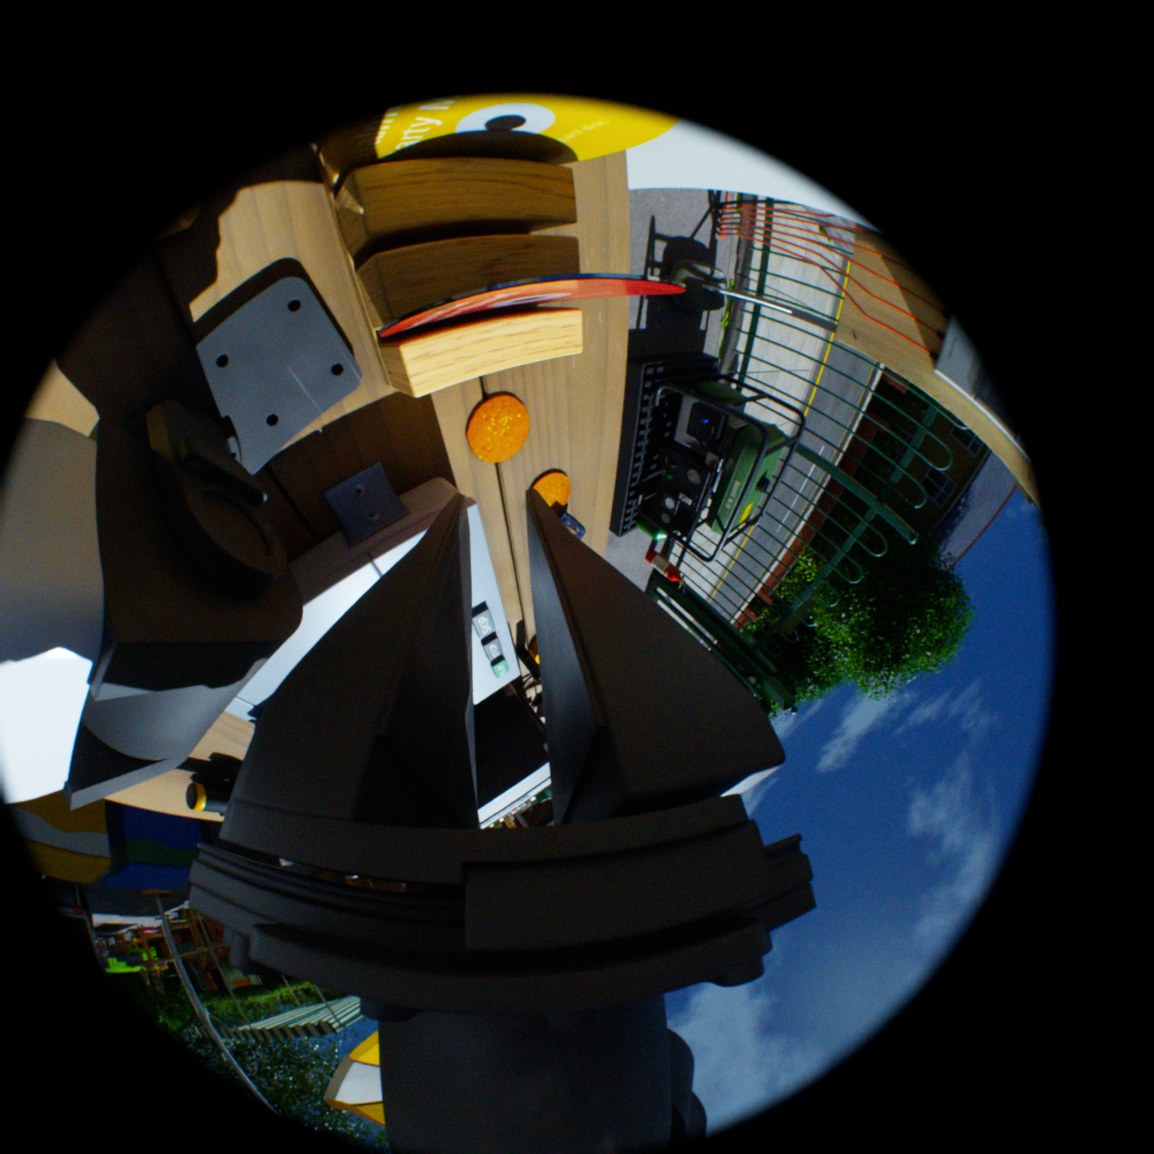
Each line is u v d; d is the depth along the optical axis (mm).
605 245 113
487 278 84
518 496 257
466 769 74
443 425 175
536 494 76
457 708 68
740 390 1163
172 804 222
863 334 385
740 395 883
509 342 114
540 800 3637
